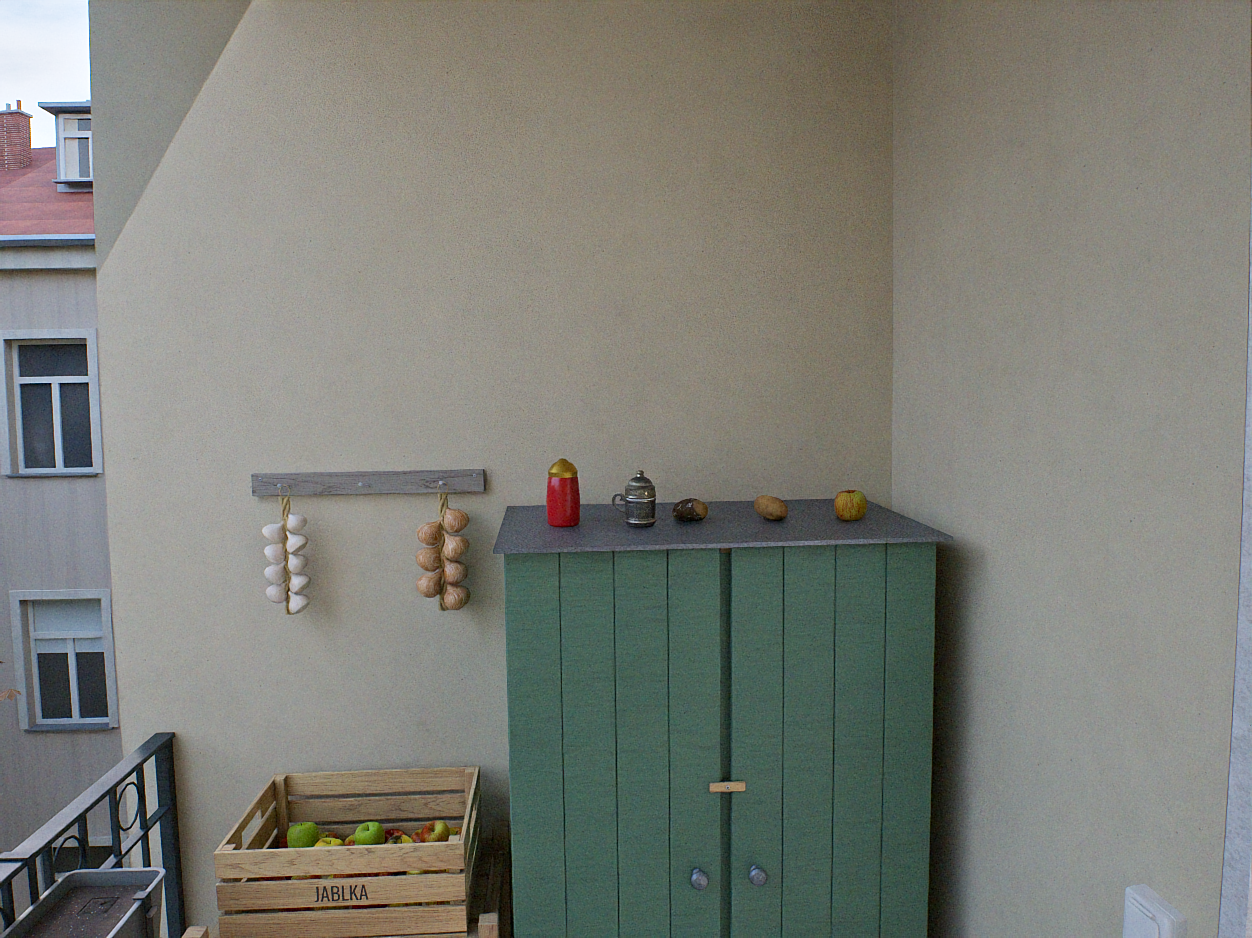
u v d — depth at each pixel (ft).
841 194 6.200
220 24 5.755
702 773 4.959
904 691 5.033
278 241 5.885
